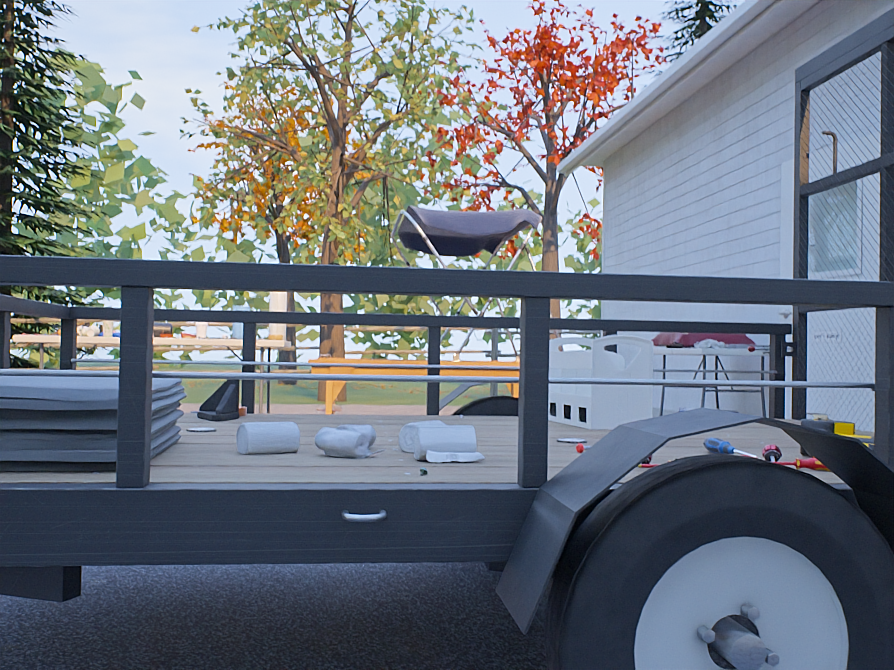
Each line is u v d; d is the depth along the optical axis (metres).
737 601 1.213
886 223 2.483
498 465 1.560
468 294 1.309
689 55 6.788
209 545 1.257
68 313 2.681
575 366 2.507
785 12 6.077
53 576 1.302
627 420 2.428
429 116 12.349
